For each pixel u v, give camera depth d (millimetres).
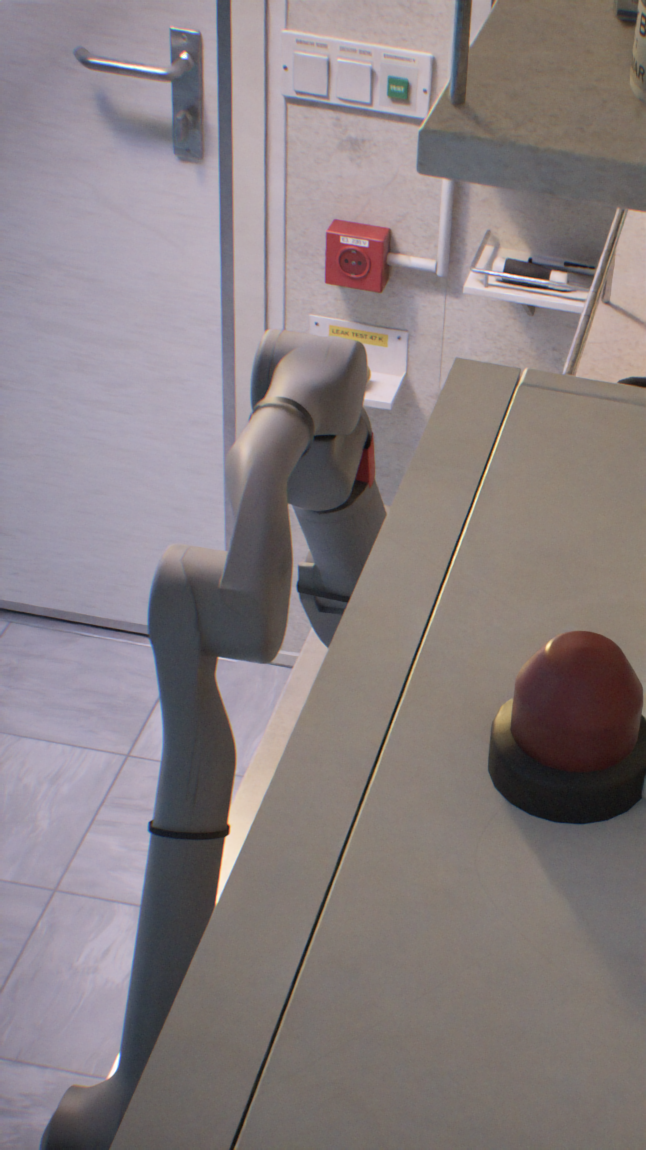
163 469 2920
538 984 432
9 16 2502
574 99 685
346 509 1349
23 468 2956
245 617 1088
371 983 427
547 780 471
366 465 1348
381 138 2536
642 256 1271
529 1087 408
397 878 454
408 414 2797
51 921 2616
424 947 437
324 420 1236
